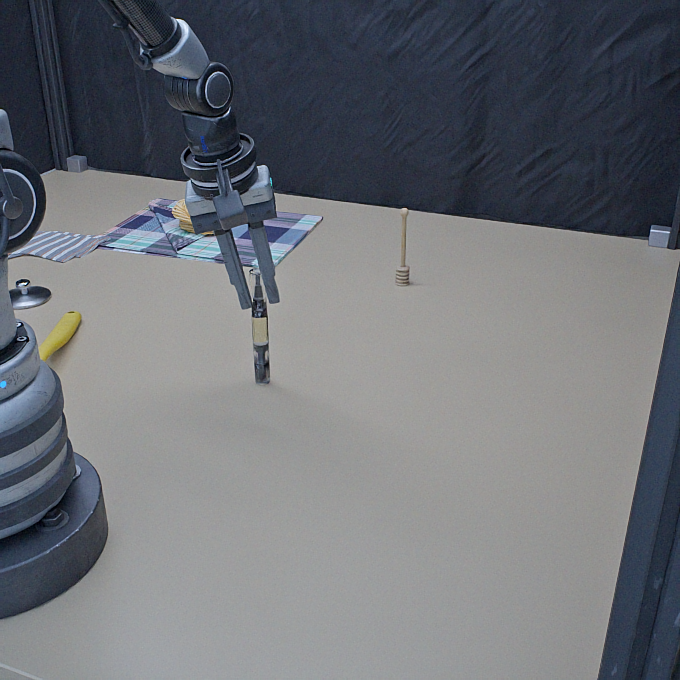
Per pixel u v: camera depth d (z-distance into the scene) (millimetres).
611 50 1268
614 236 1372
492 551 713
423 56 1378
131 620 646
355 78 1428
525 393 940
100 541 706
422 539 727
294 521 748
